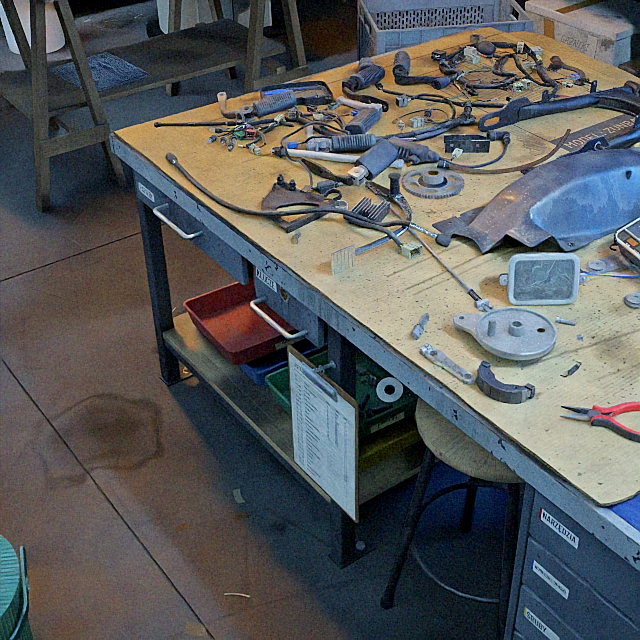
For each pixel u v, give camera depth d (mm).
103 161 3797
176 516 2325
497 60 2588
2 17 4625
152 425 2582
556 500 1414
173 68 3733
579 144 2217
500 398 1514
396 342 1642
